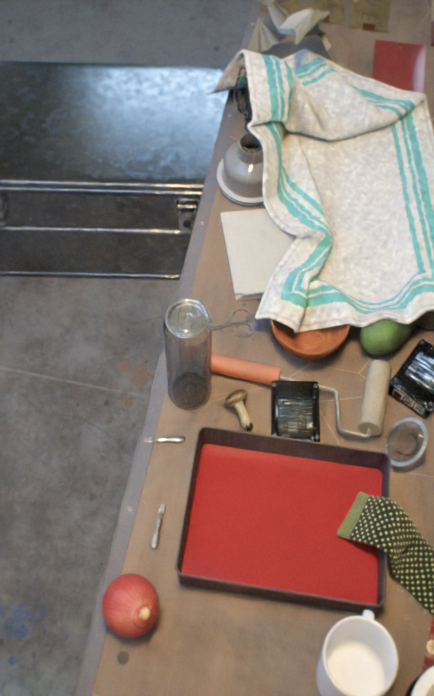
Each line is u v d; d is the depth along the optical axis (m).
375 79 1.656
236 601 1.146
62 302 2.401
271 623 1.132
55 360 2.306
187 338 1.148
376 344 1.302
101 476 2.137
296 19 1.594
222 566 1.161
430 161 1.541
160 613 1.136
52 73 2.353
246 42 1.709
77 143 2.222
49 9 3.035
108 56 2.916
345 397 1.305
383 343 1.300
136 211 2.240
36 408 2.231
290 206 1.466
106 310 2.390
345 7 1.768
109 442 2.185
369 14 1.758
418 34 1.729
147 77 2.350
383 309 1.341
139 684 1.091
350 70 1.672
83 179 2.160
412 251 1.395
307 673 1.100
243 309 1.382
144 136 2.238
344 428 1.278
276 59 1.516
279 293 1.328
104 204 2.222
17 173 2.167
